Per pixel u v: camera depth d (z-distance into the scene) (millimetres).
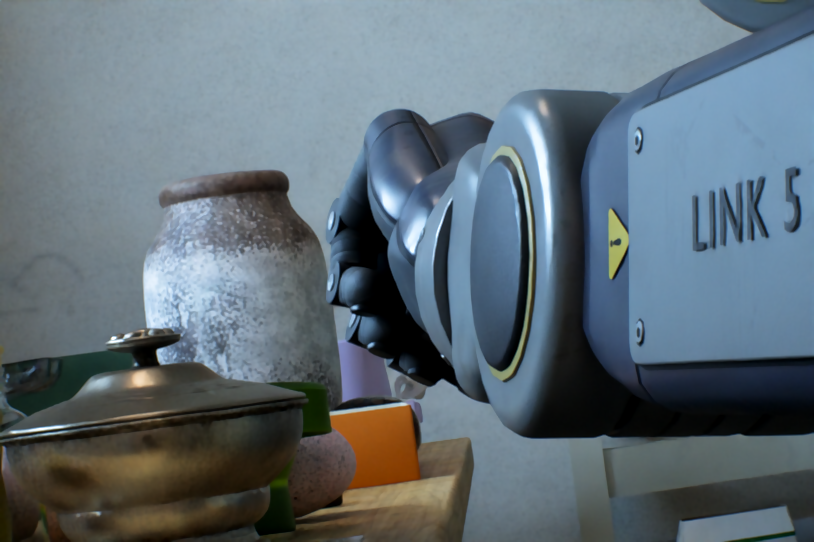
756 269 251
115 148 2124
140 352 775
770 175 247
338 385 1560
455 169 486
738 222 257
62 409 741
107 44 2130
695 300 274
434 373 553
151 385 749
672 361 284
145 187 2121
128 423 714
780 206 243
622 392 342
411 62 2116
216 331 1505
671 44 2105
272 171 1559
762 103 249
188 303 1513
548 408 344
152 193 2120
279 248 1524
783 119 242
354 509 1025
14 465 749
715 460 1997
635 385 308
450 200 427
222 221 1525
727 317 261
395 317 546
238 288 1506
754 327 252
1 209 2126
